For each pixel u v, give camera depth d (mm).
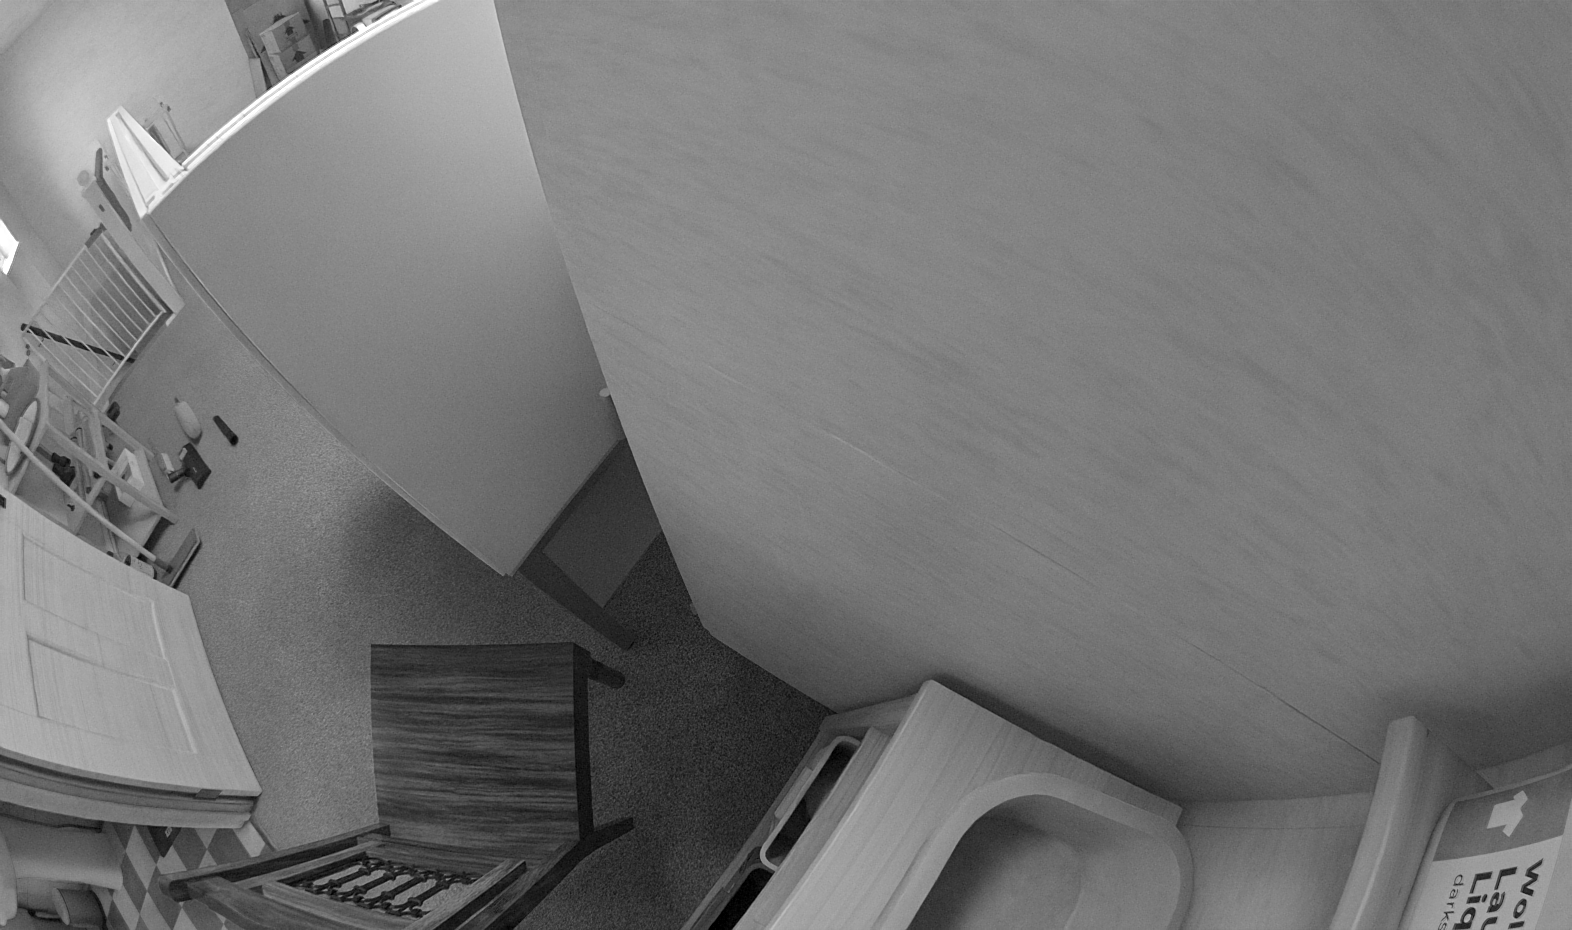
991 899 420
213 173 172
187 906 742
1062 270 156
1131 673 325
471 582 1440
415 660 911
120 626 841
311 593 1374
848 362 256
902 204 173
